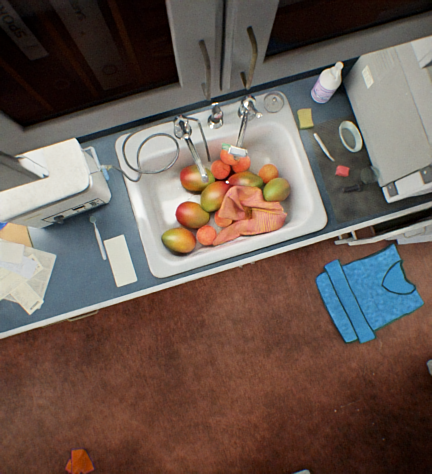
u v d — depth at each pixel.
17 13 0.368
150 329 2.036
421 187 0.997
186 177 1.324
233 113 1.233
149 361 2.022
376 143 1.154
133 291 1.200
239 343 2.031
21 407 2.001
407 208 1.223
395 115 1.013
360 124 1.215
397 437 1.991
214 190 1.287
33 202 0.963
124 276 1.201
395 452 1.985
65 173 0.971
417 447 1.987
